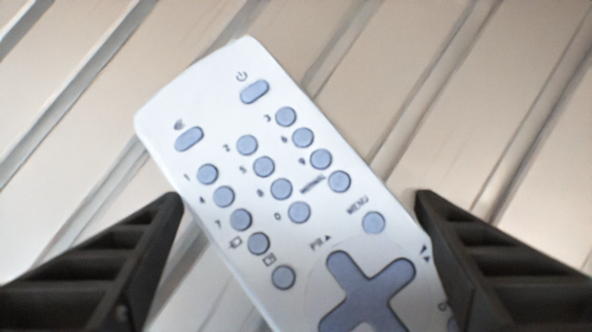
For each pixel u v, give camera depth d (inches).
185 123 6.23
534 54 7.08
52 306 4.30
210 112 6.25
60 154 7.20
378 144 6.91
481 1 7.93
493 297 4.06
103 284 4.27
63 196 7.01
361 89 7.13
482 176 6.62
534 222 6.39
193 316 6.38
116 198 6.95
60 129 7.32
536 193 6.50
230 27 7.81
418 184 6.65
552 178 6.54
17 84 7.61
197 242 7.14
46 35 7.83
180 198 6.16
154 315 6.89
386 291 5.41
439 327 5.29
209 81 6.38
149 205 5.84
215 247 6.00
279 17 7.59
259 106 6.22
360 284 5.45
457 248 4.83
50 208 6.97
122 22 7.89
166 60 7.52
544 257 4.67
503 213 6.46
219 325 6.32
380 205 5.73
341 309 5.39
